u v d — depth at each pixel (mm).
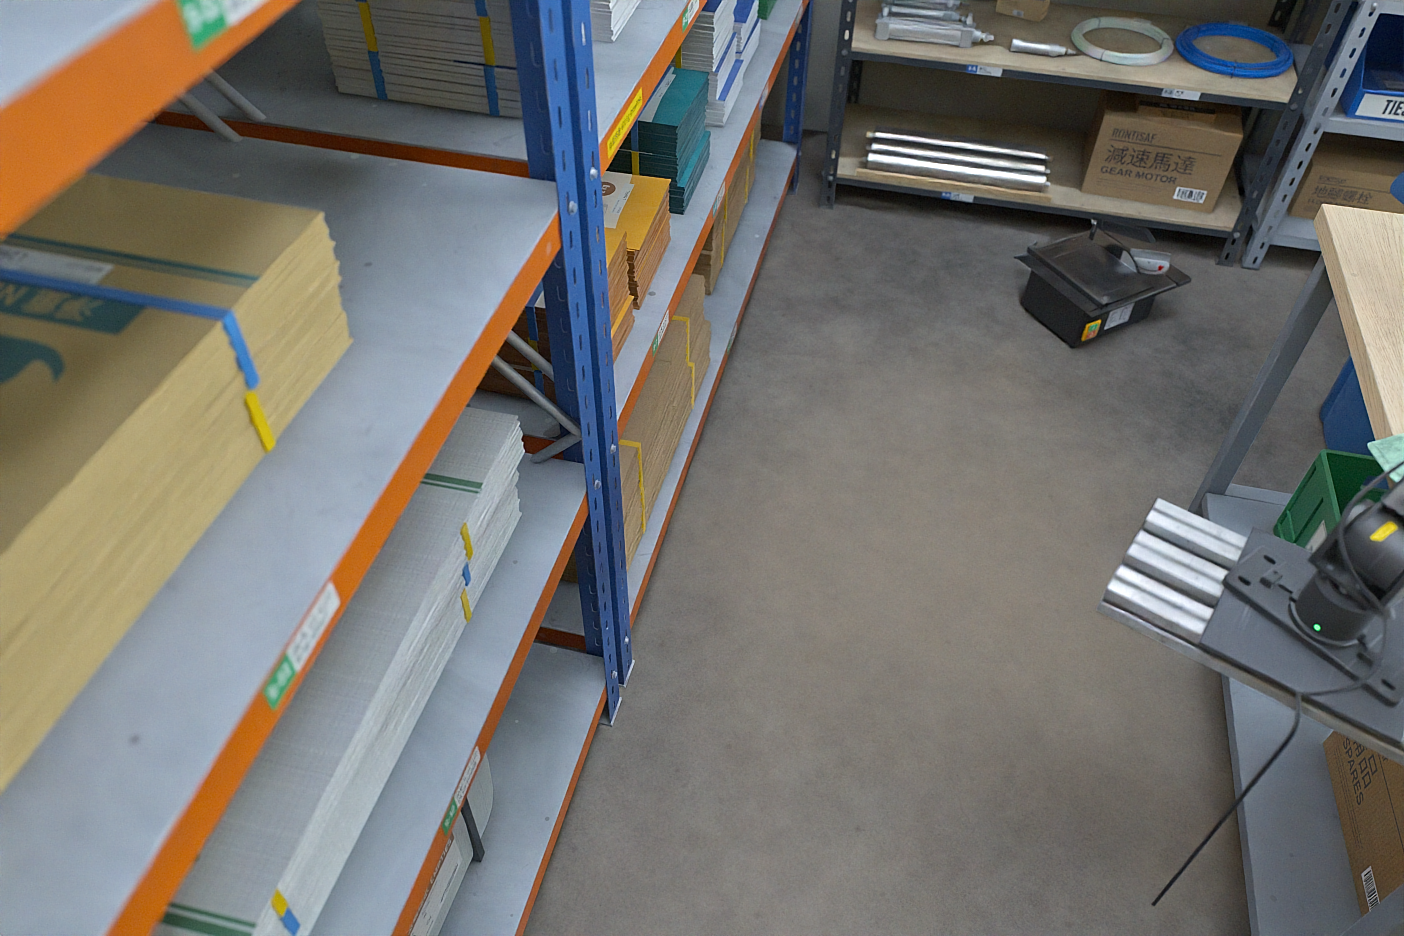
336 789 1026
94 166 1198
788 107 3083
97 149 502
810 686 2007
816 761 1898
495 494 1300
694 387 2333
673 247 1902
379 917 1070
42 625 670
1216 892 1743
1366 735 1011
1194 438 2497
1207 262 3001
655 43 1440
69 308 791
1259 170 2779
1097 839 1804
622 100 1325
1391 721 987
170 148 1228
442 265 1074
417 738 1211
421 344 987
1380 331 1472
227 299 801
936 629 2103
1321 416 2516
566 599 1969
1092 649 2075
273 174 1191
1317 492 1869
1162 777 1886
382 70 1294
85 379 736
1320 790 1657
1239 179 3276
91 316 784
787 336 2741
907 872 1759
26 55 469
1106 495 2364
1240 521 2049
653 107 1890
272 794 981
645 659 2044
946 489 2370
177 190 906
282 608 774
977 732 1944
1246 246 3060
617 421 1590
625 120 1342
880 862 1770
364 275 1061
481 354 1016
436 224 1126
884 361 2677
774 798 1847
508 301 1060
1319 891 1545
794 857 1774
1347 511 968
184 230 864
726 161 2114
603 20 1424
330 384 946
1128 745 1930
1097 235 2859
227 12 572
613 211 1758
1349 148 2907
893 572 2202
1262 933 1502
